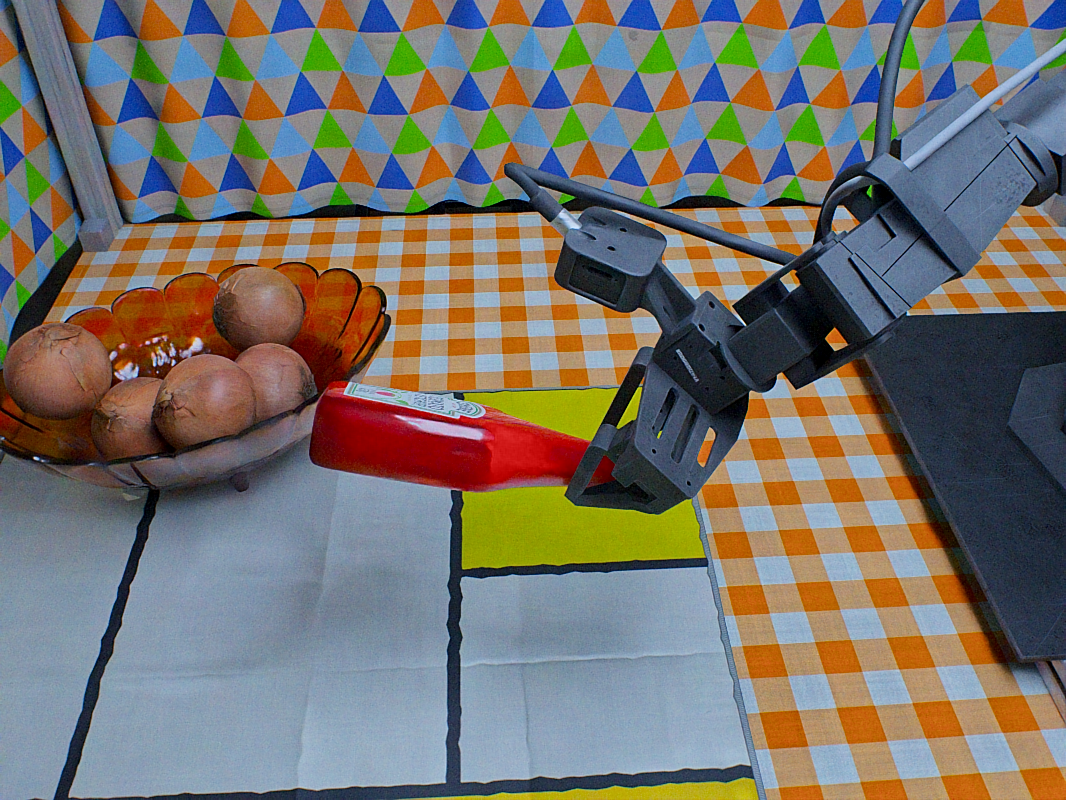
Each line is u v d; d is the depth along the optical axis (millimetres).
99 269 1017
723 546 730
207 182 1071
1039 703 627
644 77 1018
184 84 997
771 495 771
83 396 694
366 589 696
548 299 978
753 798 577
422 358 903
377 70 1001
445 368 892
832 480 784
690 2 979
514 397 860
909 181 420
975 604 689
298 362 751
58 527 738
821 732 611
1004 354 856
